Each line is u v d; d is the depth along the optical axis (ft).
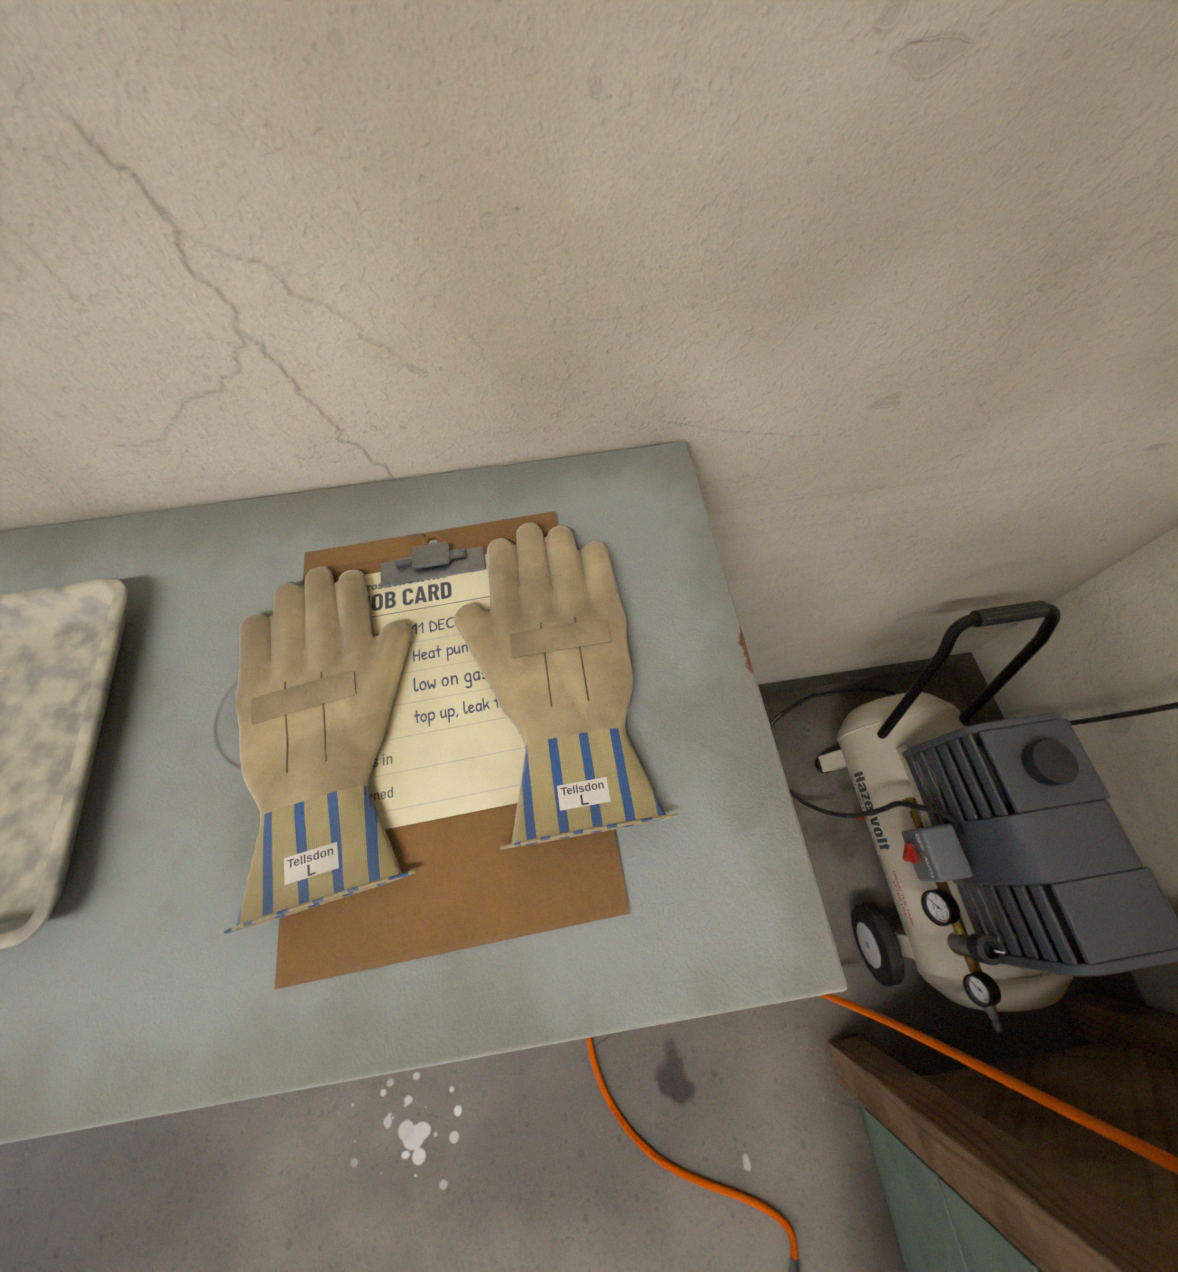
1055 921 2.337
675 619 1.394
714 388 1.509
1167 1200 1.970
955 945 2.706
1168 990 3.196
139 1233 3.230
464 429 1.506
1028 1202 1.850
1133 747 3.196
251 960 1.079
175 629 1.415
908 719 3.431
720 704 1.291
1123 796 3.300
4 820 1.201
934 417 1.757
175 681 1.350
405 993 1.049
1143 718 3.115
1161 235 1.293
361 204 0.992
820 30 0.873
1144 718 3.109
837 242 1.189
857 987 3.688
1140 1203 1.977
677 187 1.045
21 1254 3.201
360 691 1.258
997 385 1.668
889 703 3.575
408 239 1.056
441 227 1.046
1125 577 3.102
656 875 1.131
